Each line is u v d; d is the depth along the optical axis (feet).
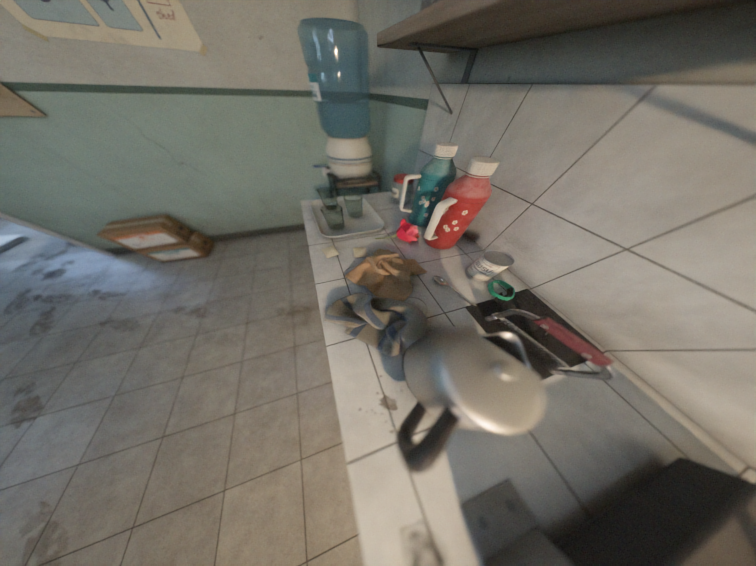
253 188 4.356
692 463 0.705
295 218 5.531
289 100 3.155
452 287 1.381
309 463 2.329
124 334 3.435
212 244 5.306
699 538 0.518
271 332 3.536
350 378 0.968
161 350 3.250
